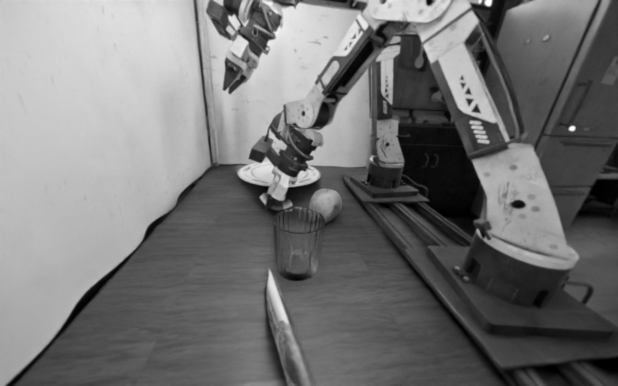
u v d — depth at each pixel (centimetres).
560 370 24.1
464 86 26.6
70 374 21.6
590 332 24.7
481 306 26.7
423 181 192.4
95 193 30.8
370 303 31.1
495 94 197.2
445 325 28.6
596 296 132.5
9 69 21.3
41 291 23.5
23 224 22.2
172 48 54.9
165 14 51.4
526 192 25.0
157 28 48.5
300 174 78.1
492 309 26.3
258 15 48.0
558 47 153.9
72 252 28.3
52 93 25.0
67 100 26.6
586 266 158.3
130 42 38.2
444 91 28.0
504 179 26.4
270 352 24.5
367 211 57.4
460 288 29.4
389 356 24.7
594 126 160.1
